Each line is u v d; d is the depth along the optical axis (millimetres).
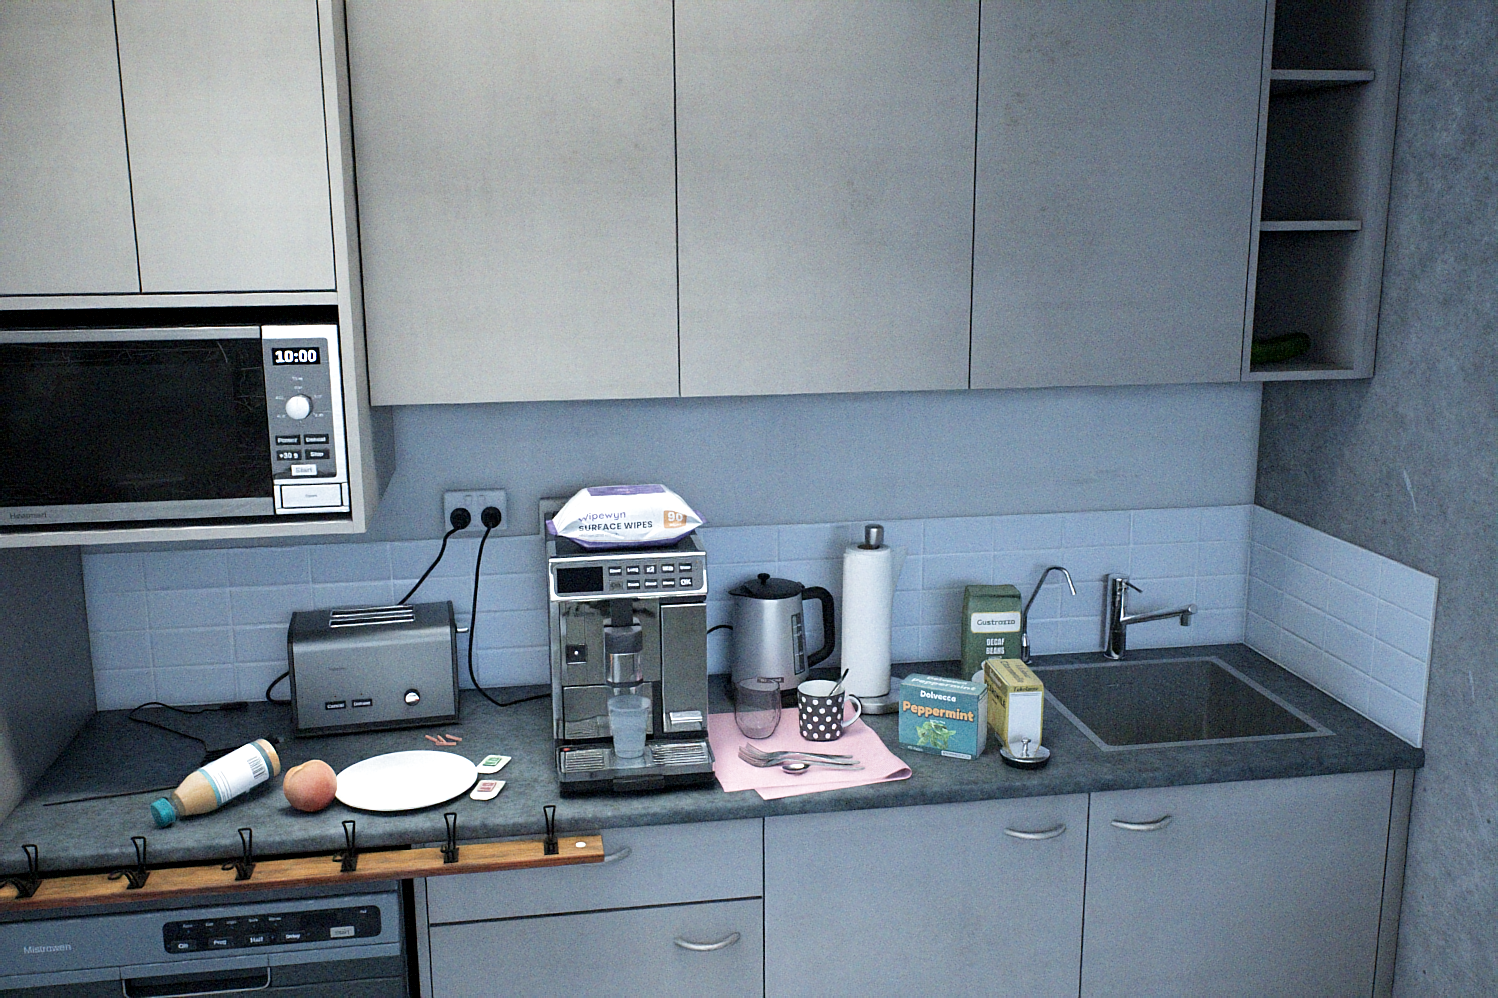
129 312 2252
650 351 2228
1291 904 2389
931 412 2717
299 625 2436
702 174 2183
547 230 2163
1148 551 2846
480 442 2588
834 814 2215
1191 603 2886
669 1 2122
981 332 2310
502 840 2134
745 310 2239
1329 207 2488
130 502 2018
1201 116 2294
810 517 2722
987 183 2259
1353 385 2509
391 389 2175
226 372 2001
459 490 2588
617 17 2115
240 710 2566
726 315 2235
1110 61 2251
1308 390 2654
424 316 2160
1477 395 2182
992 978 2324
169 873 2019
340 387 2032
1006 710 2343
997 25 2209
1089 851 2304
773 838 2206
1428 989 2361
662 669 2269
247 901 2019
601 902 2182
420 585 2619
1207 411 2811
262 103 1929
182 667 2579
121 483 2009
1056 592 2832
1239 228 2345
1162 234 2325
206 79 1911
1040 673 2759
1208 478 2842
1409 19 2312
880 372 2296
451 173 2123
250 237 1962
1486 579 2178
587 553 2215
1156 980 2377
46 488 1994
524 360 2199
